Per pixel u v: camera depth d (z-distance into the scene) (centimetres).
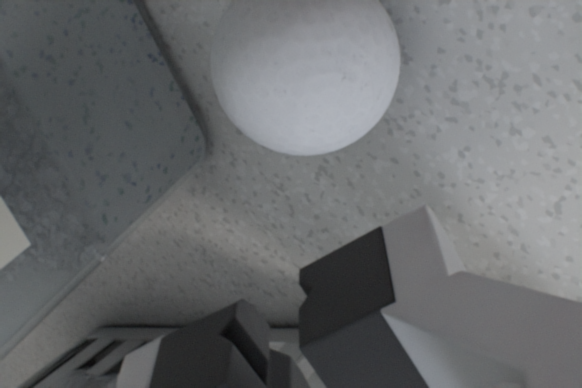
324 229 25.6
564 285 21.3
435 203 22.3
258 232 27.6
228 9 18.3
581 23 16.9
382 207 23.6
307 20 17.0
